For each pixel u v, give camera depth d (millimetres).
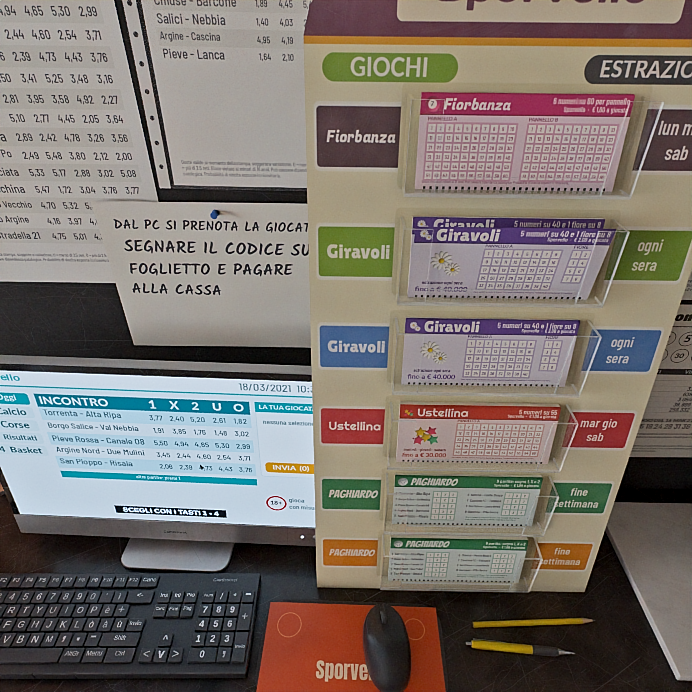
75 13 480
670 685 627
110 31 488
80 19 482
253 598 693
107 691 616
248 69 505
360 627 680
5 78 513
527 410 576
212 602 688
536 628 683
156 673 619
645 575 736
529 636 674
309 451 664
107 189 579
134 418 651
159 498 720
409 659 621
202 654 632
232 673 620
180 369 614
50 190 580
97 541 788
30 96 522
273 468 682
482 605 709
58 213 596
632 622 691
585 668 642
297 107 525
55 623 663
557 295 512
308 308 665
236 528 742
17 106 528
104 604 689
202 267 630
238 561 761
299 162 558
